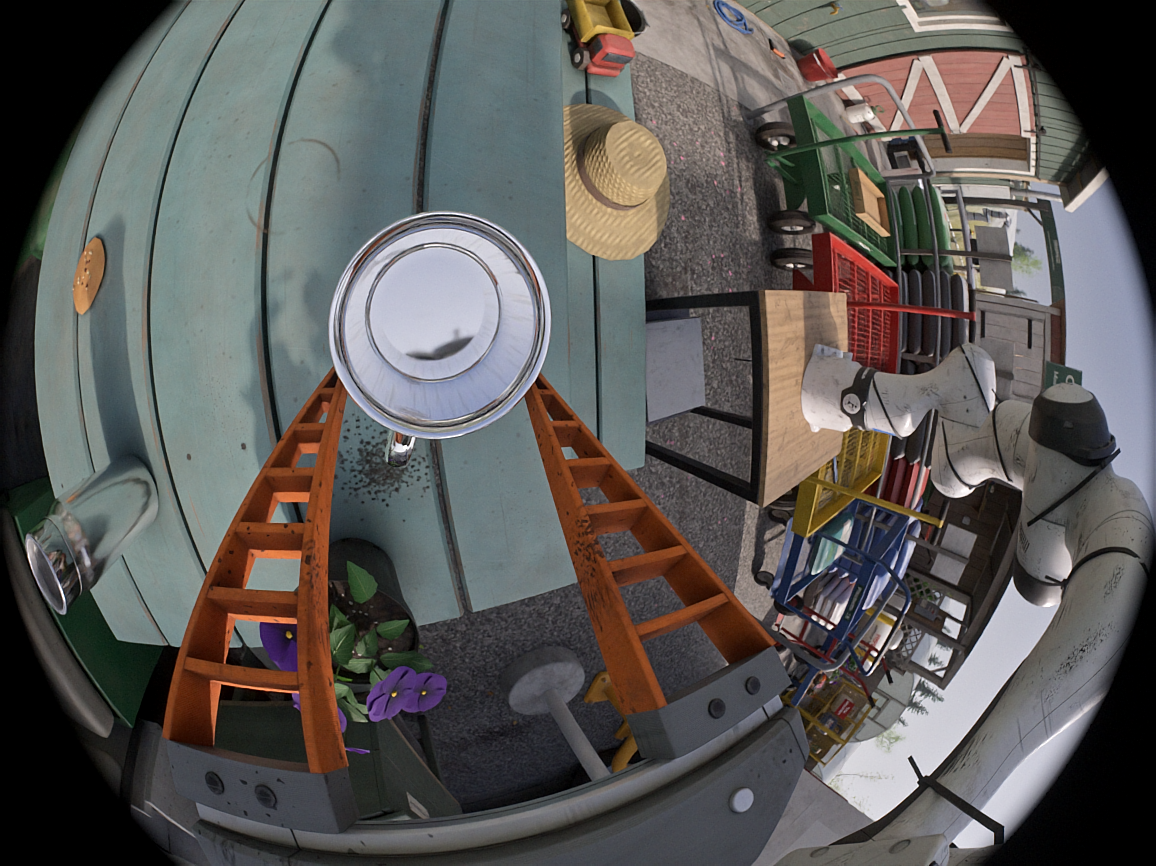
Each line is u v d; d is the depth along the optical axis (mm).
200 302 181
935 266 1336
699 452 1540
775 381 571
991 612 1809
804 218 1266
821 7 772
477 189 280
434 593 349
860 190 1201
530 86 267
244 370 220
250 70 115
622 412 771
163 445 186
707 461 1579
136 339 144
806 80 1475
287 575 268
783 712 61
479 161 273
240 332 211
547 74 269
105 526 90
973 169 1561
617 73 530
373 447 293
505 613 1268
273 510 70
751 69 1233
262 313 224
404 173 246
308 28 125
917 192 1290
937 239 1296
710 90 1155
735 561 1912
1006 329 1705
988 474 276
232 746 309
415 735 1197
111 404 133
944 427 377
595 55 469
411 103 224
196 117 103
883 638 3713
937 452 393
